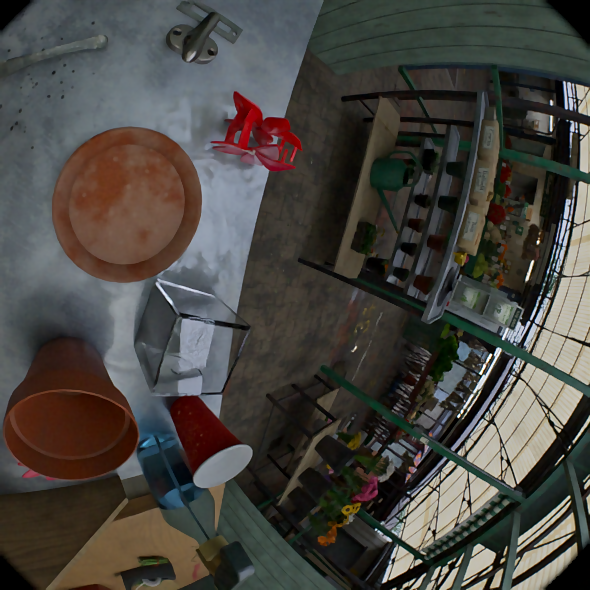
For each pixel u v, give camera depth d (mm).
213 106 181
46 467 103
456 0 331
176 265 226
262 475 2739
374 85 1412
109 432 165
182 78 150
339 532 5223
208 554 156
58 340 155
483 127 753
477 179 826
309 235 1591
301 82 1058
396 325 3798
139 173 163
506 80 4963
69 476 116
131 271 184
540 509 791
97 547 205
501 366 4437
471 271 3866
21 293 127
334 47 885
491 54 495
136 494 295
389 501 6421
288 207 1380
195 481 207
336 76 1174
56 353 136
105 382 139
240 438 1996
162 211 191
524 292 4747
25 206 110
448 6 377
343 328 2448
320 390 2702
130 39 103
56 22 54
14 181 96
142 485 317
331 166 1473
